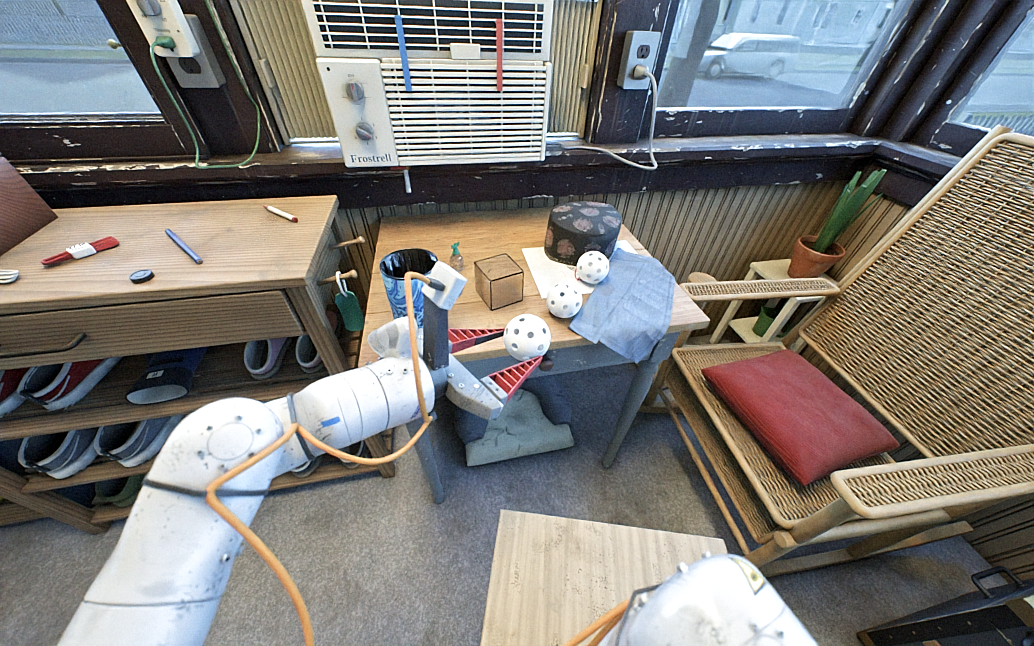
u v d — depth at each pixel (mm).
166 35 636
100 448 856
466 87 744
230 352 933
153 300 597
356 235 1043
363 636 896
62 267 618
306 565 1002
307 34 779
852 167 1252
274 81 808
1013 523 1010
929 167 1049
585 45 898
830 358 1053
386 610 935
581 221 823
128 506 1035
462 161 841
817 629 939
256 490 252
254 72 812
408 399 357
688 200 1216
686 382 1108
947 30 1020
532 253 899
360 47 682
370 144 775
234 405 259
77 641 194
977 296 785
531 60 757
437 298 343
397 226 980
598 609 443
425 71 721
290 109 859
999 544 1042
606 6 832
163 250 670
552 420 1271
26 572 967
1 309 552
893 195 1172
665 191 1177
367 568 1002
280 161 828
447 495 1158
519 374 459
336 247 867
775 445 817
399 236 939
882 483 596
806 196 1321
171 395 820
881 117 1164
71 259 637
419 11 666
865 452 819
